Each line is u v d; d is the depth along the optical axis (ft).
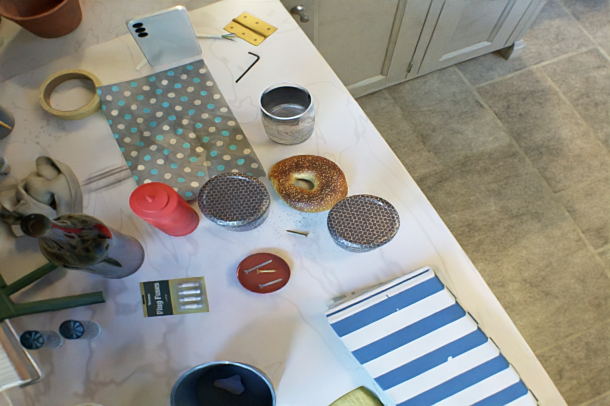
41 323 3.039
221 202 2.872
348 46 4.968
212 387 2.952
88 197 3.196
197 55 3.378
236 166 3.222
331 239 3.130
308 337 3.013
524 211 6.221
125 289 3.079
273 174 3.144
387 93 6.547
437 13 4.874
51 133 3.286
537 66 6.614
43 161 3.154
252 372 2.969
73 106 3.322
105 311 3.053
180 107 3.303
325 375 2.967
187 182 3.204
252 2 3.465
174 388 2.591
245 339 3.014
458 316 2.888
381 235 2.827
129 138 3.263
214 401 2.935
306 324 3.029
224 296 3.066
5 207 3.039
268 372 2.974
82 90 3.345
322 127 3.273
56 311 3.054
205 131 3.271
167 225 2.811
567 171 6.318
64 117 3.253
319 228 3.144
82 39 3.424
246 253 3.117
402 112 6.493
